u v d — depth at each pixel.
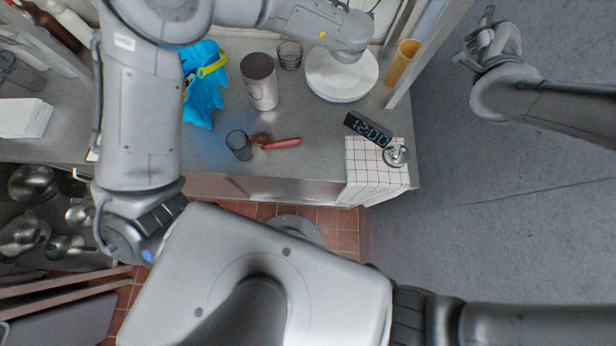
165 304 0.202
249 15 0.239
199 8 0.191
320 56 0.743
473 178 0.533
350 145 0.672
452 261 0.584
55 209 1.299
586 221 0.319
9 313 0.774
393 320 0.250
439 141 0.675
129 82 0.193
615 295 0.285
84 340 1.124
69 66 0.622
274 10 0.250
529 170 0.404
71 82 0.742
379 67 0.770
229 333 0.090
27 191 1.219
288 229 1.328
